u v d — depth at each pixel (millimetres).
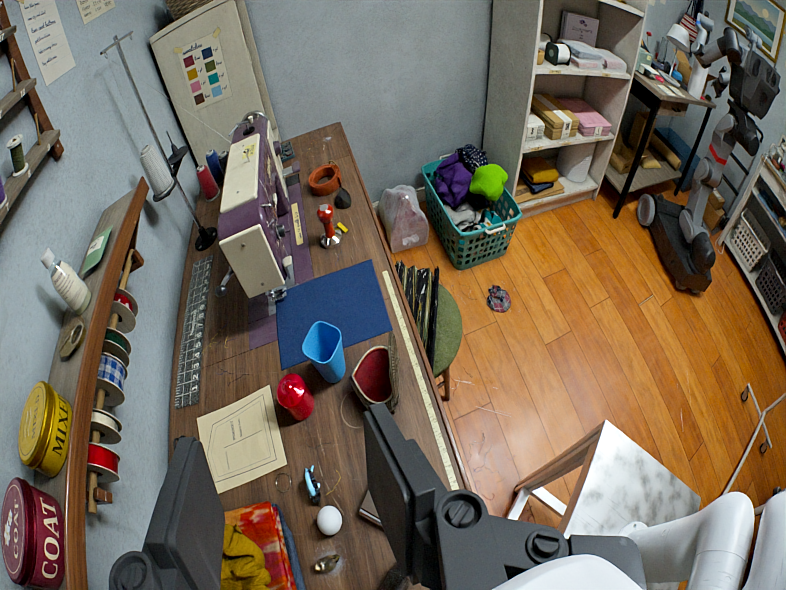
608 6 1101
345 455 532
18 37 156
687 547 226
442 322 953
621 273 1545
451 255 1732
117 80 529
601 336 1371
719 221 1588
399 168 1780
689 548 222
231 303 737
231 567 348
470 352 1434
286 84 1252
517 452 1175
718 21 925
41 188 291
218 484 513
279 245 606
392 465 74
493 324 1492
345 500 492
